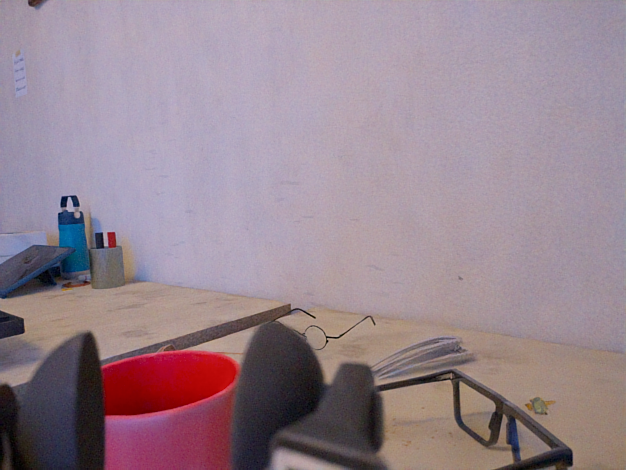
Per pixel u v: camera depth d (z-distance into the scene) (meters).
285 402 0.090
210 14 1.024
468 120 0.685
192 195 1.122
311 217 0.891
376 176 0.792
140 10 1.192
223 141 1.034
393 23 0.748
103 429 0.121
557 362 0.556
